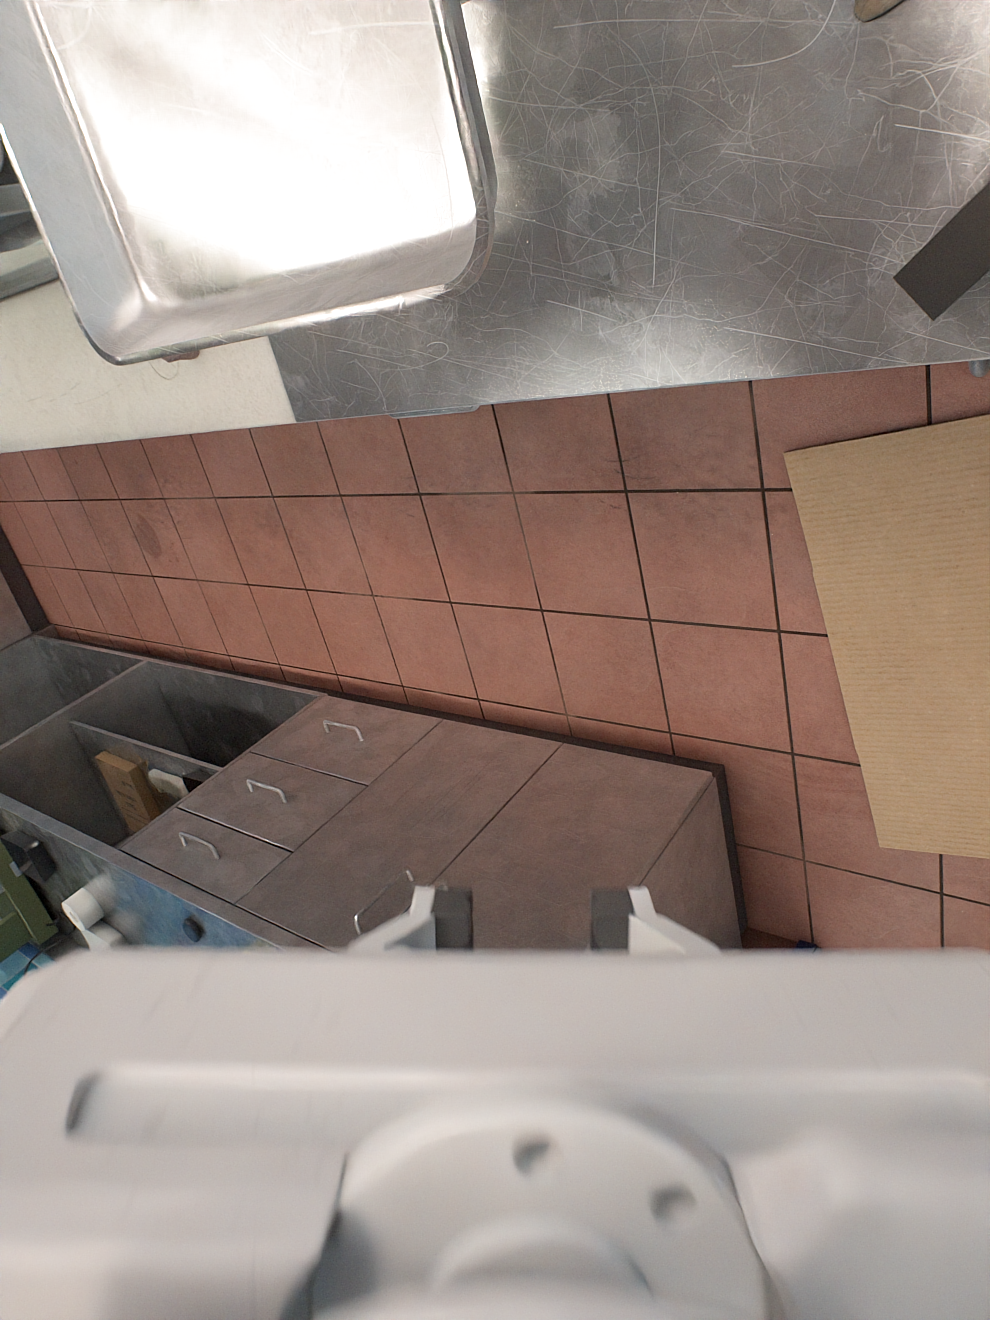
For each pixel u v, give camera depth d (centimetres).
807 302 58.0
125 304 60.7
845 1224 10.2
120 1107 13.3
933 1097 13.4
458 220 43.6
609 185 62.0
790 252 57.1
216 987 16.0
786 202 55.8
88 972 16.5
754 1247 11.3
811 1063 13.9
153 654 355.8
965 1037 14.5
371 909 178.1
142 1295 10.5
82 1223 10.9
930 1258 10.3
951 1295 10.4
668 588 188.8
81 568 357.6
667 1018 15.1
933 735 167.3
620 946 20.7
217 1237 10.7
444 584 230.6
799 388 151.8
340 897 183.7
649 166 59.8
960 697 160.4
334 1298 11.5
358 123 44.3
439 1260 11.3
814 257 56.4
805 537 163.4
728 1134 12.7
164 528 302.3
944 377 137.5
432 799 207.5
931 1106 13.2
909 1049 14.2
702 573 181.8
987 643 152.7
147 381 107.1
